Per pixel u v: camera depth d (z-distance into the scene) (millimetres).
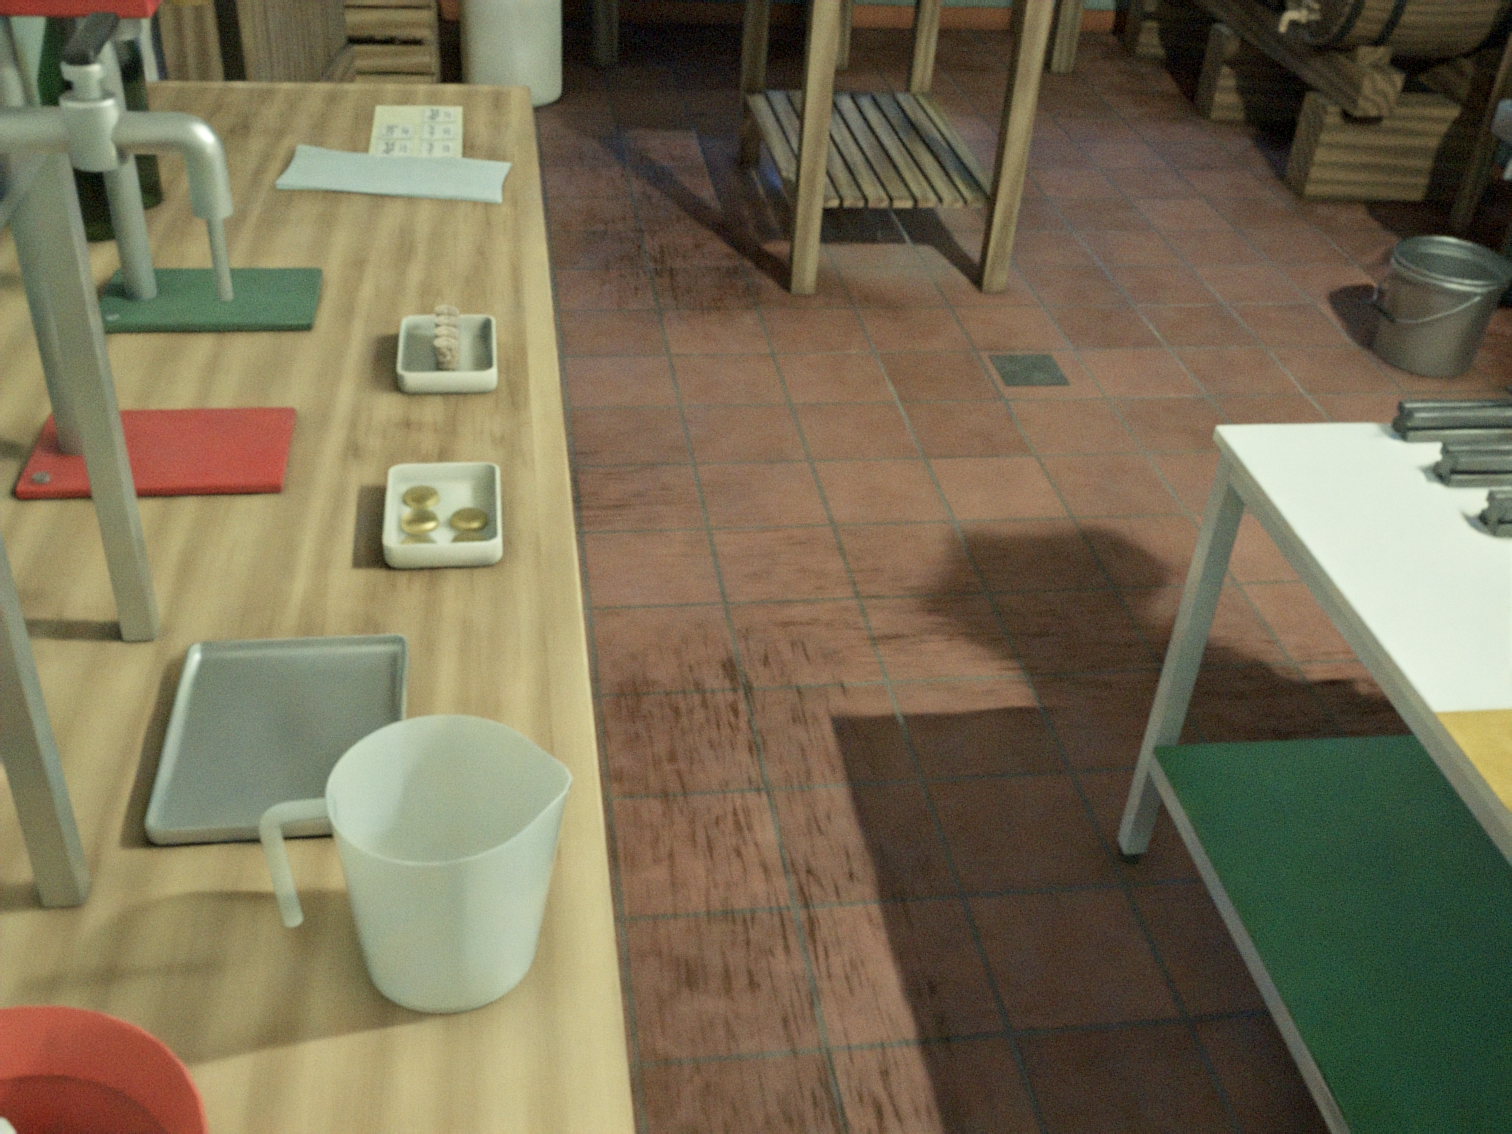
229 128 2090
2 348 1539
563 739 1104
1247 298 3952
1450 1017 1751
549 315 1672
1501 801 1343
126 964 916
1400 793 2063
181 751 1065
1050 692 2568
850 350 3575
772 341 3590
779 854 2223
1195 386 3525
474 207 1911
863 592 2775
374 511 1334
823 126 3579
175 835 990
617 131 4718
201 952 927
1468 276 3694
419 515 1314
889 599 2762
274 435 1407
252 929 944
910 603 2756
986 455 3209
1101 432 3320
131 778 1046
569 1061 878
